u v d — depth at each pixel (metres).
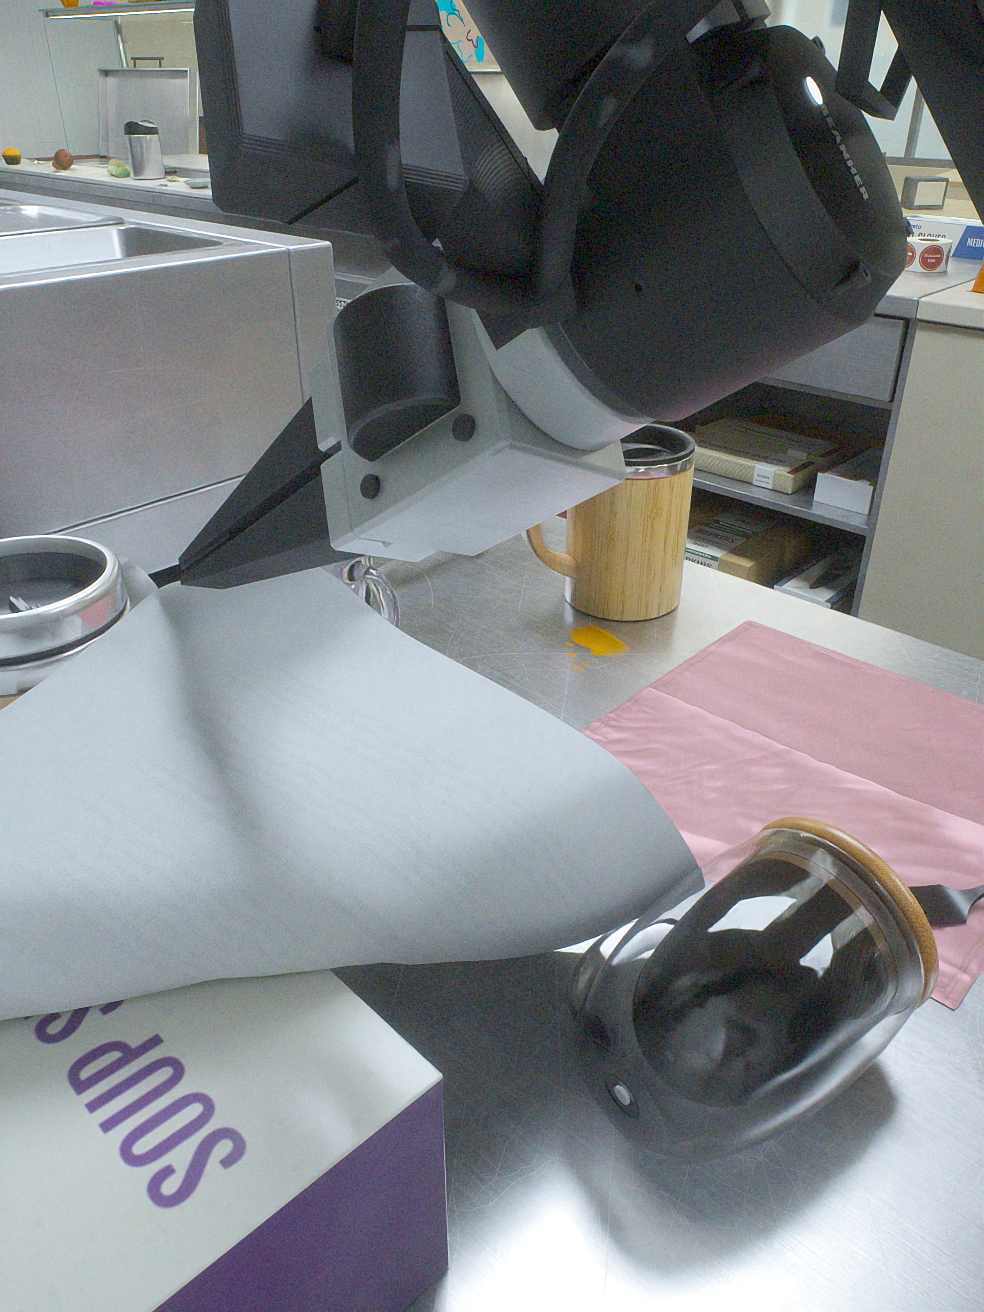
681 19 0.137
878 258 0.183
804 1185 0.367
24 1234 0.251
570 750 0.368
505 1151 0.379
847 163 0.185
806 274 0.176
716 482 2.296
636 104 0.175
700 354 0.193
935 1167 0.374
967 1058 0.415
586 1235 0.351
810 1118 0.391
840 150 0.185
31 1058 0.296
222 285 0.727
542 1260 0.344
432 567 0.822
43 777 0.300
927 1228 0.354
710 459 2.331
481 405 0.220
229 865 0.301
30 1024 0.306
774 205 0.170
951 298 1.798
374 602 0.768
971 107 0.159
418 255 0.154
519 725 0.369
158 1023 0.307
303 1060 0.295
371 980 0.449
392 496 0.240
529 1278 0.339
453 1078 0.406
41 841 0.286
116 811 0.301
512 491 0.238
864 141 0.197
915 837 0.532
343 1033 0.304
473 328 0.223
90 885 0.283
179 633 0.352
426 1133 0.297
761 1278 0.339
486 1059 0.414
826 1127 0.388
